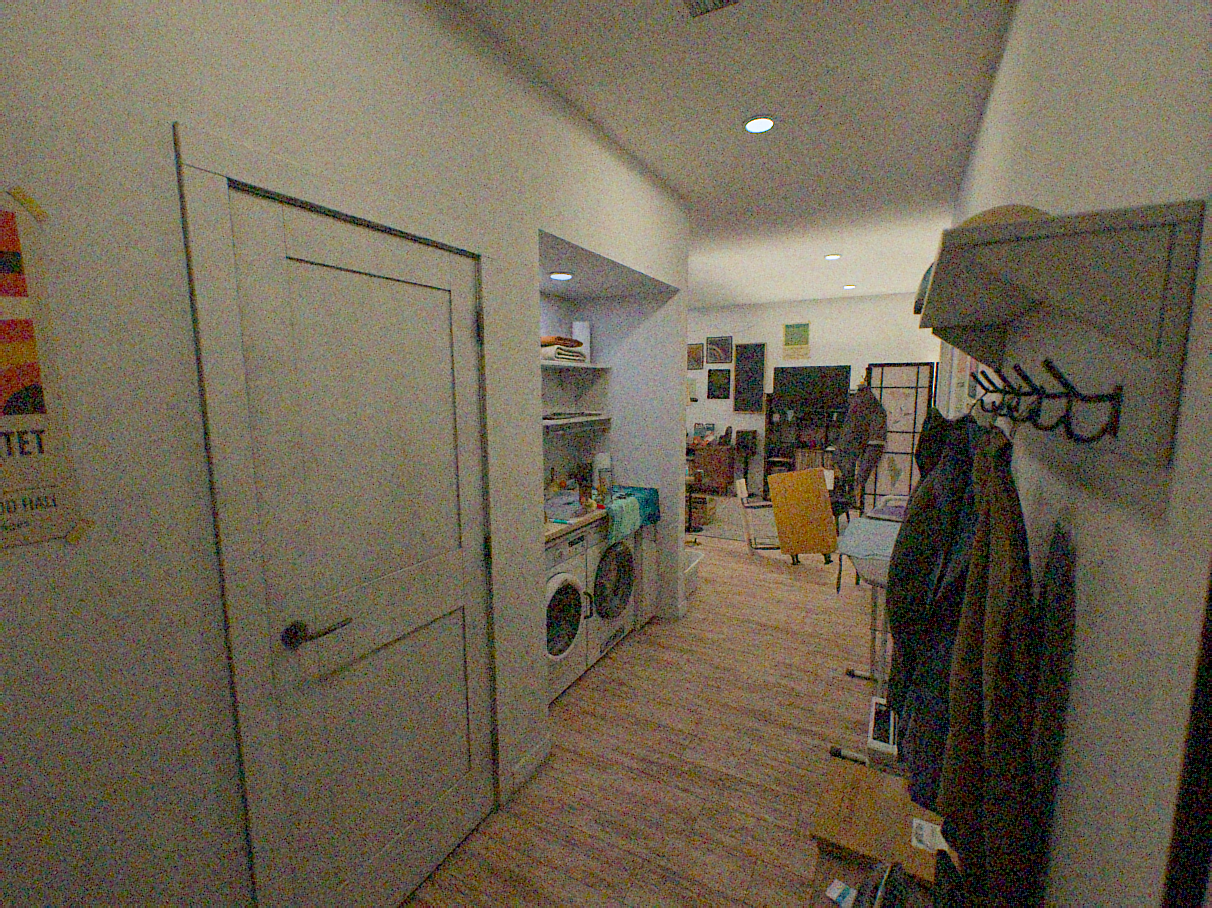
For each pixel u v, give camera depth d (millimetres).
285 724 1324
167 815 1113
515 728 2156
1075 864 687
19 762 916
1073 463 799
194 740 1148
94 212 959
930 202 3453
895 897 859
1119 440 585
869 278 5910
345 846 1503
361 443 1473
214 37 1106
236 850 1238
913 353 6863
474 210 1787
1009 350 1239
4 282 867
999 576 776
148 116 1019
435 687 1770
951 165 2871
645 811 2062
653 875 1792
